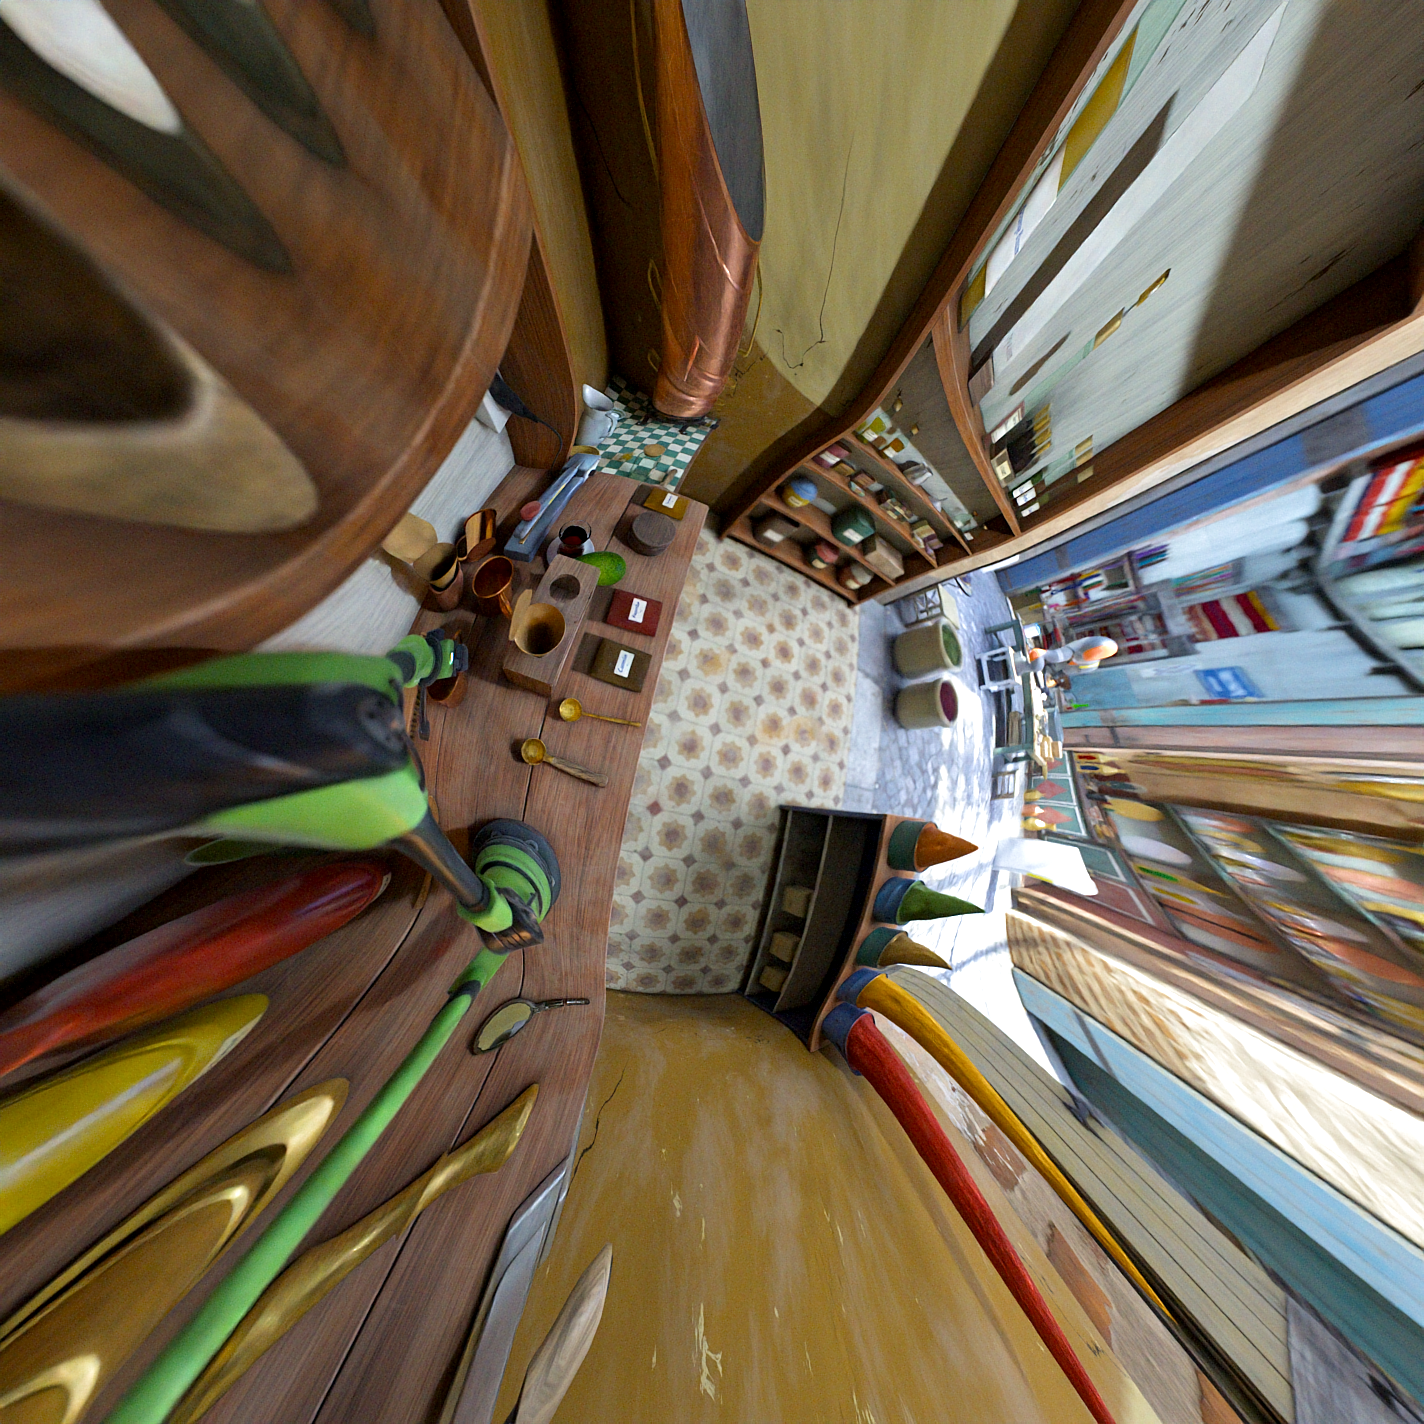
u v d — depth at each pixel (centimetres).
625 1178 63.9
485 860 36.9
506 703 56.5
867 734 213.0
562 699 61.4
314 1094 37.1
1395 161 74.2
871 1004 85.5
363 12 28.2
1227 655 459.4
